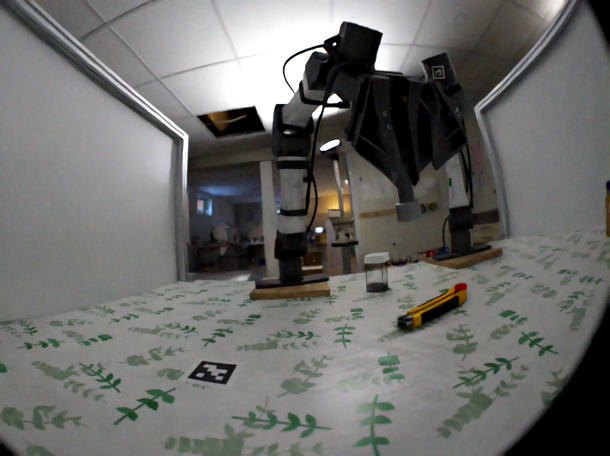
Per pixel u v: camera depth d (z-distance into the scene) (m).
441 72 0.277
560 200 0.258
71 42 0.332
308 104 0.460
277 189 6.057
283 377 0.182
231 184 5.139
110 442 0.056
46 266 0.279
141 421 0.094
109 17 0.899
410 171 0.233
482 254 0.414
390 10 0.965
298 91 0.475
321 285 0.528
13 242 0.221
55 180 0.335
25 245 0.245
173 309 0.421
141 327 0.305
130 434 0.074
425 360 0.147
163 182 0.738
